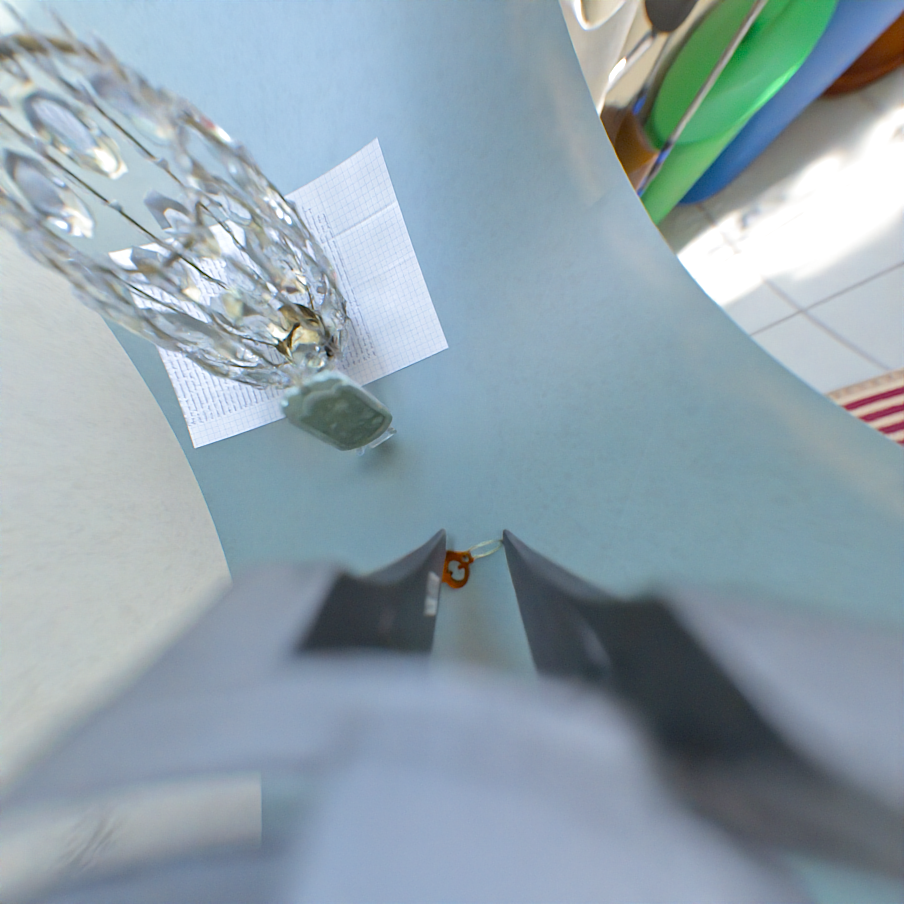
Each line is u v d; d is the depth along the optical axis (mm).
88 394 190
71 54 105
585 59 428
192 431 187
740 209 933
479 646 142
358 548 160
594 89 436
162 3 208
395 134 180
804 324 876
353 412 121
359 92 186
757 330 889
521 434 149
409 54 181
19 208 115
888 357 847
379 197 179
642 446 138
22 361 181
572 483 141
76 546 153
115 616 151
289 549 168
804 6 675
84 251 208
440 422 158
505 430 151
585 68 431
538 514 143
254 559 171
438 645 146
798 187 918
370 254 177
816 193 910
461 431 155
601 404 143
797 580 126
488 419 153
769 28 678
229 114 200
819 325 872
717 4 739
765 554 128
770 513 129
